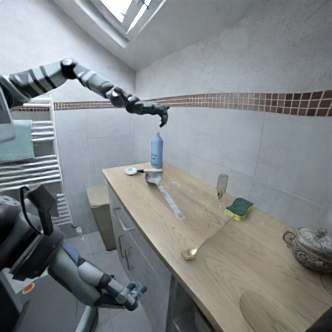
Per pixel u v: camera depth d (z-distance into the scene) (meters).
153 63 1.030
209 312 0.225
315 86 0.346
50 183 1.156
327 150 0.342
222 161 0.675
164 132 1.031
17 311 0.612
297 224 0.424
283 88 0.409
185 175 0.854
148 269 0.529
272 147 0.475
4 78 0.449
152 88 1.093
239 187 0.617
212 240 0.402
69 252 0.164
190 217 0.503
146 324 0.783
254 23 0.437
